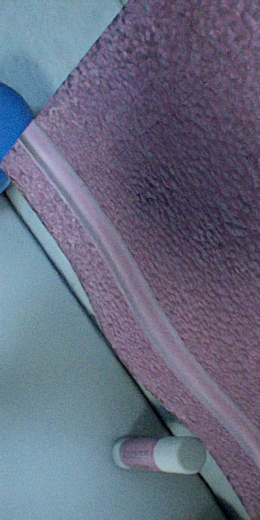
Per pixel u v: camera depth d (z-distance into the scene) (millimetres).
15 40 294
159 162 158
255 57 122
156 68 141
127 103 154
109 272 202
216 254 160
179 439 319
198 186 152
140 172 165
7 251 370
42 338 368
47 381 364
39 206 212
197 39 129
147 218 174
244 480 217
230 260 157
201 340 182
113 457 369
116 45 145
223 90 131
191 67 134
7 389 355
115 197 179
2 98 271
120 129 161
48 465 355
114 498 367
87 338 379
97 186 182
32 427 356
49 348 369
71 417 366
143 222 176
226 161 142
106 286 206
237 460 214
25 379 360
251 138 133
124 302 202
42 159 194
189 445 316
